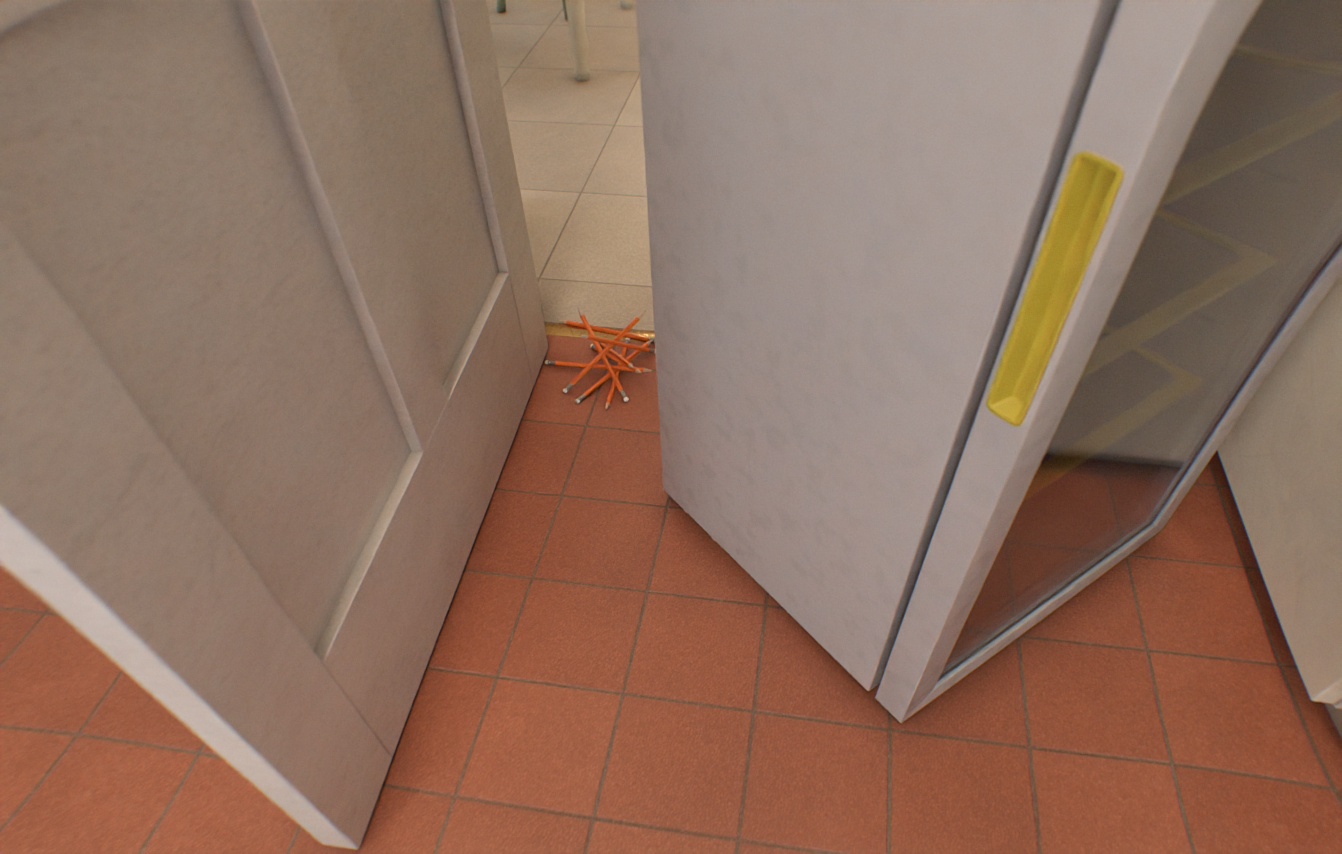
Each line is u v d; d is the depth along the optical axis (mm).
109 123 489
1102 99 423
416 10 866
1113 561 1065
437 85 937
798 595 1001
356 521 839
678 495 1160
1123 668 1003
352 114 735
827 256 659
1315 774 911
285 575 720
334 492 791
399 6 829
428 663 1031
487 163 1075
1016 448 594
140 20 508
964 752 937
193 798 918
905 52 508
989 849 864
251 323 643
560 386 1379
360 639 839
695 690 997
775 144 646
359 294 784
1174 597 1070
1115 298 517
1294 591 936
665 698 991
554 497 1212
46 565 467
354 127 740
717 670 1014
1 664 1042
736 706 982
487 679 1014
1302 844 863
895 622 861
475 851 875
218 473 619
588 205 1774
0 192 429
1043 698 979
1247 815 881
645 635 1050
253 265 638
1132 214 456
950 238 550
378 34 793
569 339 1464
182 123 547
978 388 608
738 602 1081
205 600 593
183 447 578
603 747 951
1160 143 422
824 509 852
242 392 639
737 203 722
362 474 843
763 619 1062
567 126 2032
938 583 752
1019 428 582
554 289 1568
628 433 1299
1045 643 1029
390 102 831
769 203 686
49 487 452
